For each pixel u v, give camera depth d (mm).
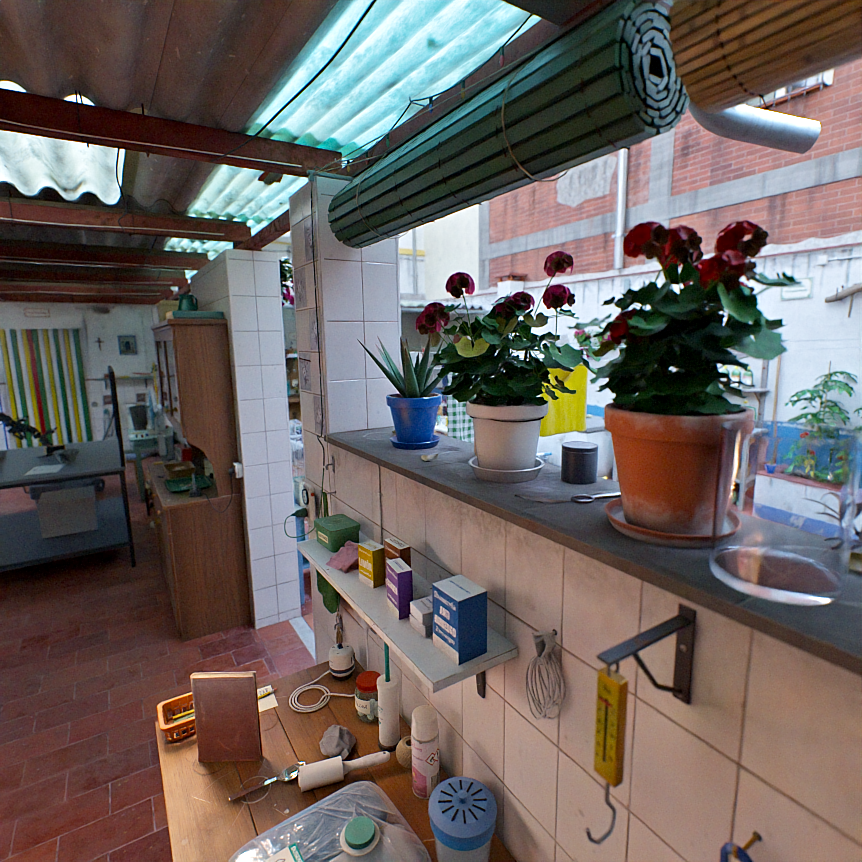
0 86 1595
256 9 1176
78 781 2173
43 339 7764
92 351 8024
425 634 1049
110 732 2445
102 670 2913
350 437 1732
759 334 680
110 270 5419
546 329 7934
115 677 2849
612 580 797
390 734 1336
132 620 3436
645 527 826
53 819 2001
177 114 1660
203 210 3057
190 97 1536
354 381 1823
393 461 1378
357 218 1460
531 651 981
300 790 1230
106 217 2875
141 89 1599
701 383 734
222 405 3109
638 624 764
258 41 1277
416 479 1258
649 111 755
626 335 788
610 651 618
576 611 869
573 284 7392
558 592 902
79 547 4102
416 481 1259
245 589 3335
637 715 783
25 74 1416
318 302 1679
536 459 1242
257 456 3163
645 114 750
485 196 1090
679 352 787
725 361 758
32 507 5883
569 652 896
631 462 811
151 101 1688
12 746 2369
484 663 969
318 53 1323
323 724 1441
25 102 1507
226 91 1580
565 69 780
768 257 5214
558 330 7727
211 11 1096
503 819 1124
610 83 722
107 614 3520
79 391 7990
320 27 1167
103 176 2381
